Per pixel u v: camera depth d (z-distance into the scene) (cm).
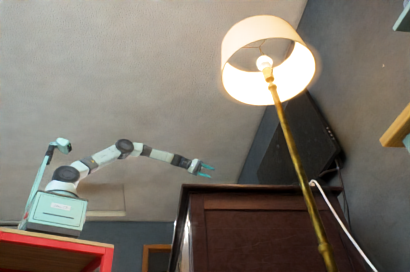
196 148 331.7
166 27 228.2
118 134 309.5
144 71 255.7
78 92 268.2
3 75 251.4
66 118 289.9
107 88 266.6
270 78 127.0
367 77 151.9
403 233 125.7
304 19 222.3
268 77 126.9
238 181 378.0
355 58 162.0
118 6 214.9
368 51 152.1
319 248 80.7
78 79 258.2
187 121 301.1
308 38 214.9
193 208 121.5
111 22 223.2
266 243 115.8
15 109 278.6
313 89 204.6
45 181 361.4
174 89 271.2
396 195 130.3
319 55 198.9
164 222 447.5
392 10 137.4
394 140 68.0
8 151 319.5
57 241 126.7
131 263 404.5
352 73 163.9
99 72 254.2
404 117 63.9
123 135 310.9
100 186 388.8
